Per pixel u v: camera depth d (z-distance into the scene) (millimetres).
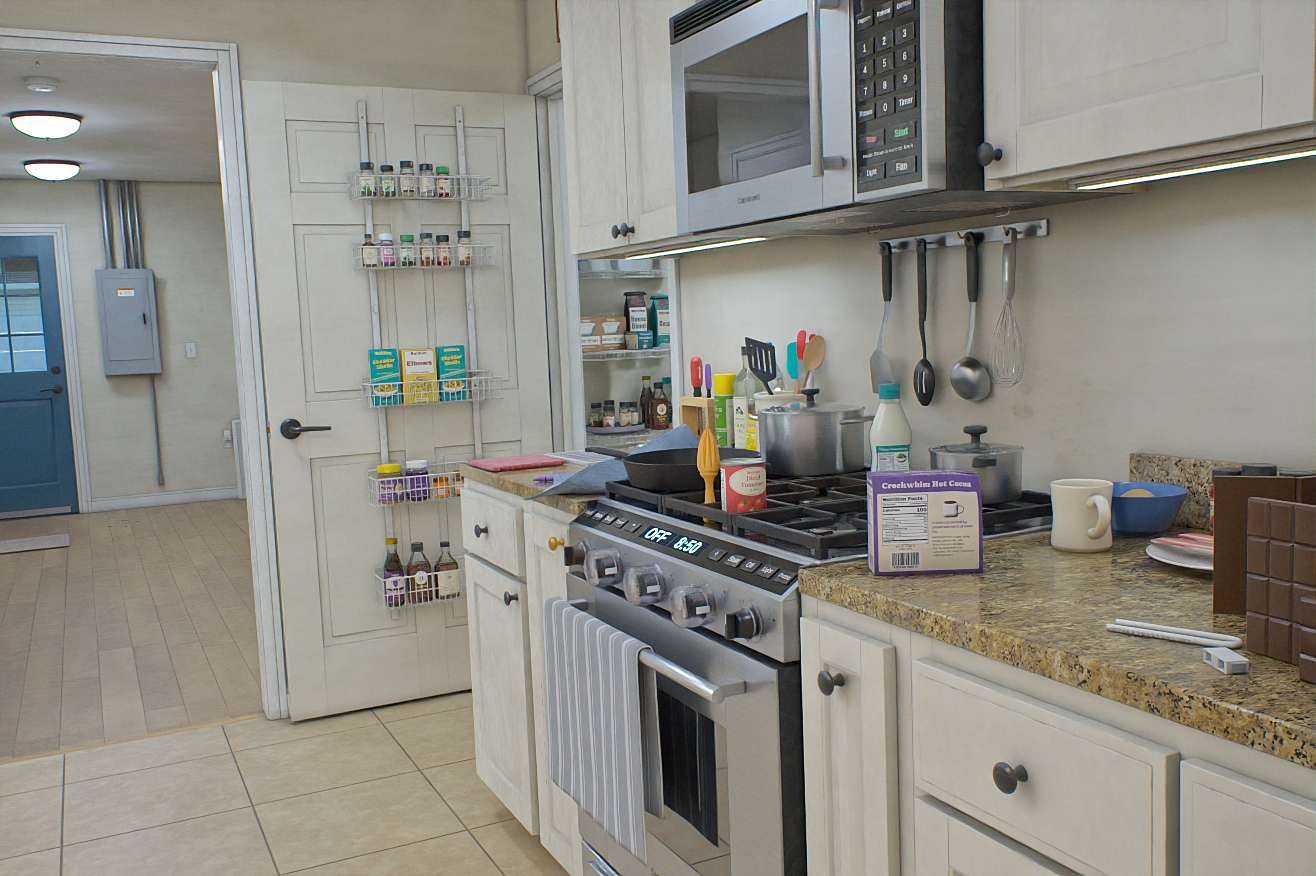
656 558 1894
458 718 3742
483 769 2916
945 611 1310
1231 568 1245
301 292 3657
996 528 1818
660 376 5002
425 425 3862
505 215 3931
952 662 1296
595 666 1967
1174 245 1739
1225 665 1053
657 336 4882
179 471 8890
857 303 2452
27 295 8355
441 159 3820
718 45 2086
